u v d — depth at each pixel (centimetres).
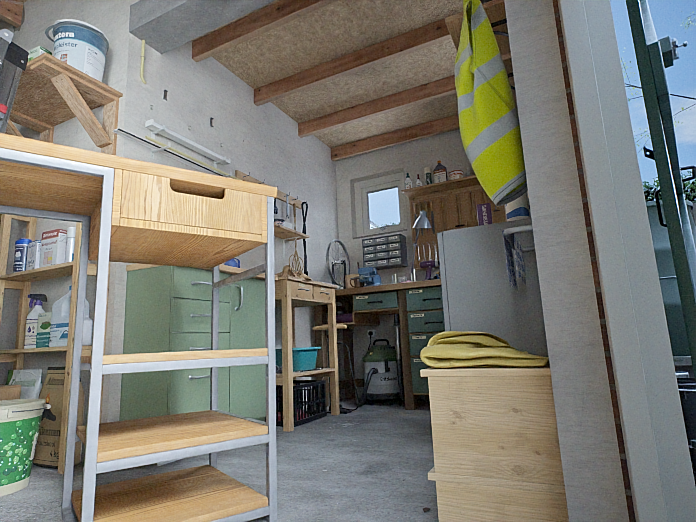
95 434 100.0
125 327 206.8
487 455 107.2
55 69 198.5
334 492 142.8
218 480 139.6
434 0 248.1
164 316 196.0
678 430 74.0
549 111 96.0
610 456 81.9
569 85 94.9
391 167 406.0
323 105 351.9
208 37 266.2
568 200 91.6
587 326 86.7
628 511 79.5
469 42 135.9
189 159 258.6
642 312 78.8
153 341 196.9
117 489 134.7
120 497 127.1
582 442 84.3
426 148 392.7
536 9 100.6
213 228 125.1
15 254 228.2
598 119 85.1
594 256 87.9
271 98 317.5
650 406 76.3
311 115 366.4
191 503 119.6
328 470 168.1
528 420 104.2
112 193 111.0
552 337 89.3
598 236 82.2
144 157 229.9
